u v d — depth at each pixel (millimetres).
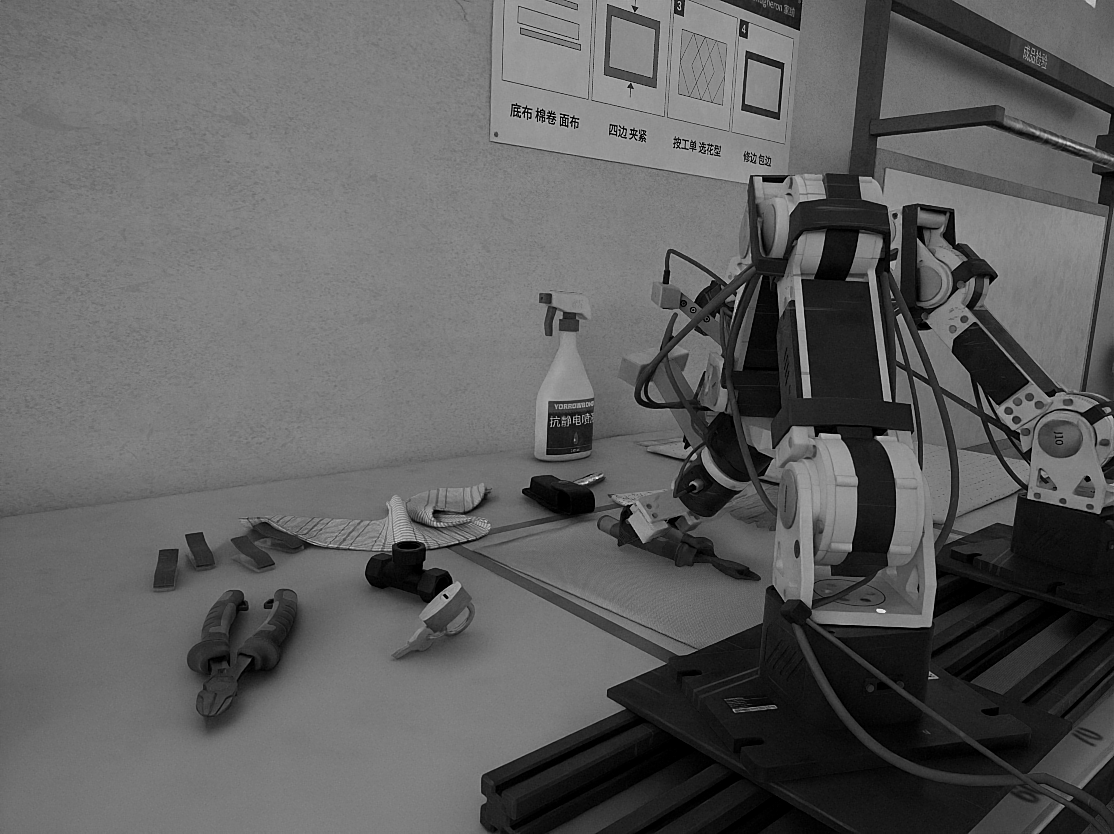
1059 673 591
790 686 492
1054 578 733
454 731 532
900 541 467
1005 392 793
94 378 988
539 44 1322
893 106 2030
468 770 491
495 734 530
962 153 2296
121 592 728
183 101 1004
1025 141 2545
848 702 465
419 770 489
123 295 995
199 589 742
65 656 609
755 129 1700
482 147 1288
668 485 1186
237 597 682
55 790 457
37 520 914
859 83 1755
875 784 433
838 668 461
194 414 1070
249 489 1073
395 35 1166
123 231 984
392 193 1201
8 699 547
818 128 1845
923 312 849
